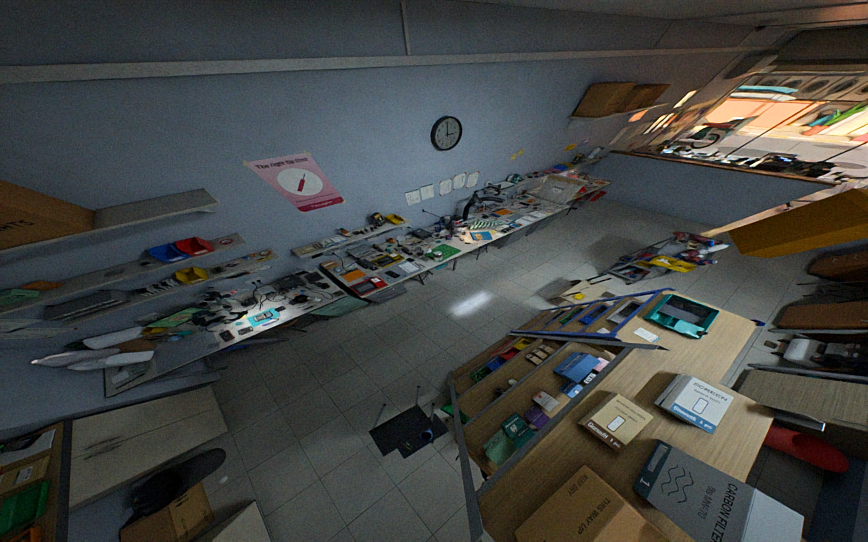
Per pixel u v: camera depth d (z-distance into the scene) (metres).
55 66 0.557
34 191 0.717
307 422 1.672
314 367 1.975
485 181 2.241
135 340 1.535
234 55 0.697
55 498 0.908
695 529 0.375
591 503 0.426
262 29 0.680
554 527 0.416
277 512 1.338
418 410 1.414
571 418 0.580
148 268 1.070
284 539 1.261
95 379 1.342
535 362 1.238
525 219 2.539
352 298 1.979
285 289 1.838
